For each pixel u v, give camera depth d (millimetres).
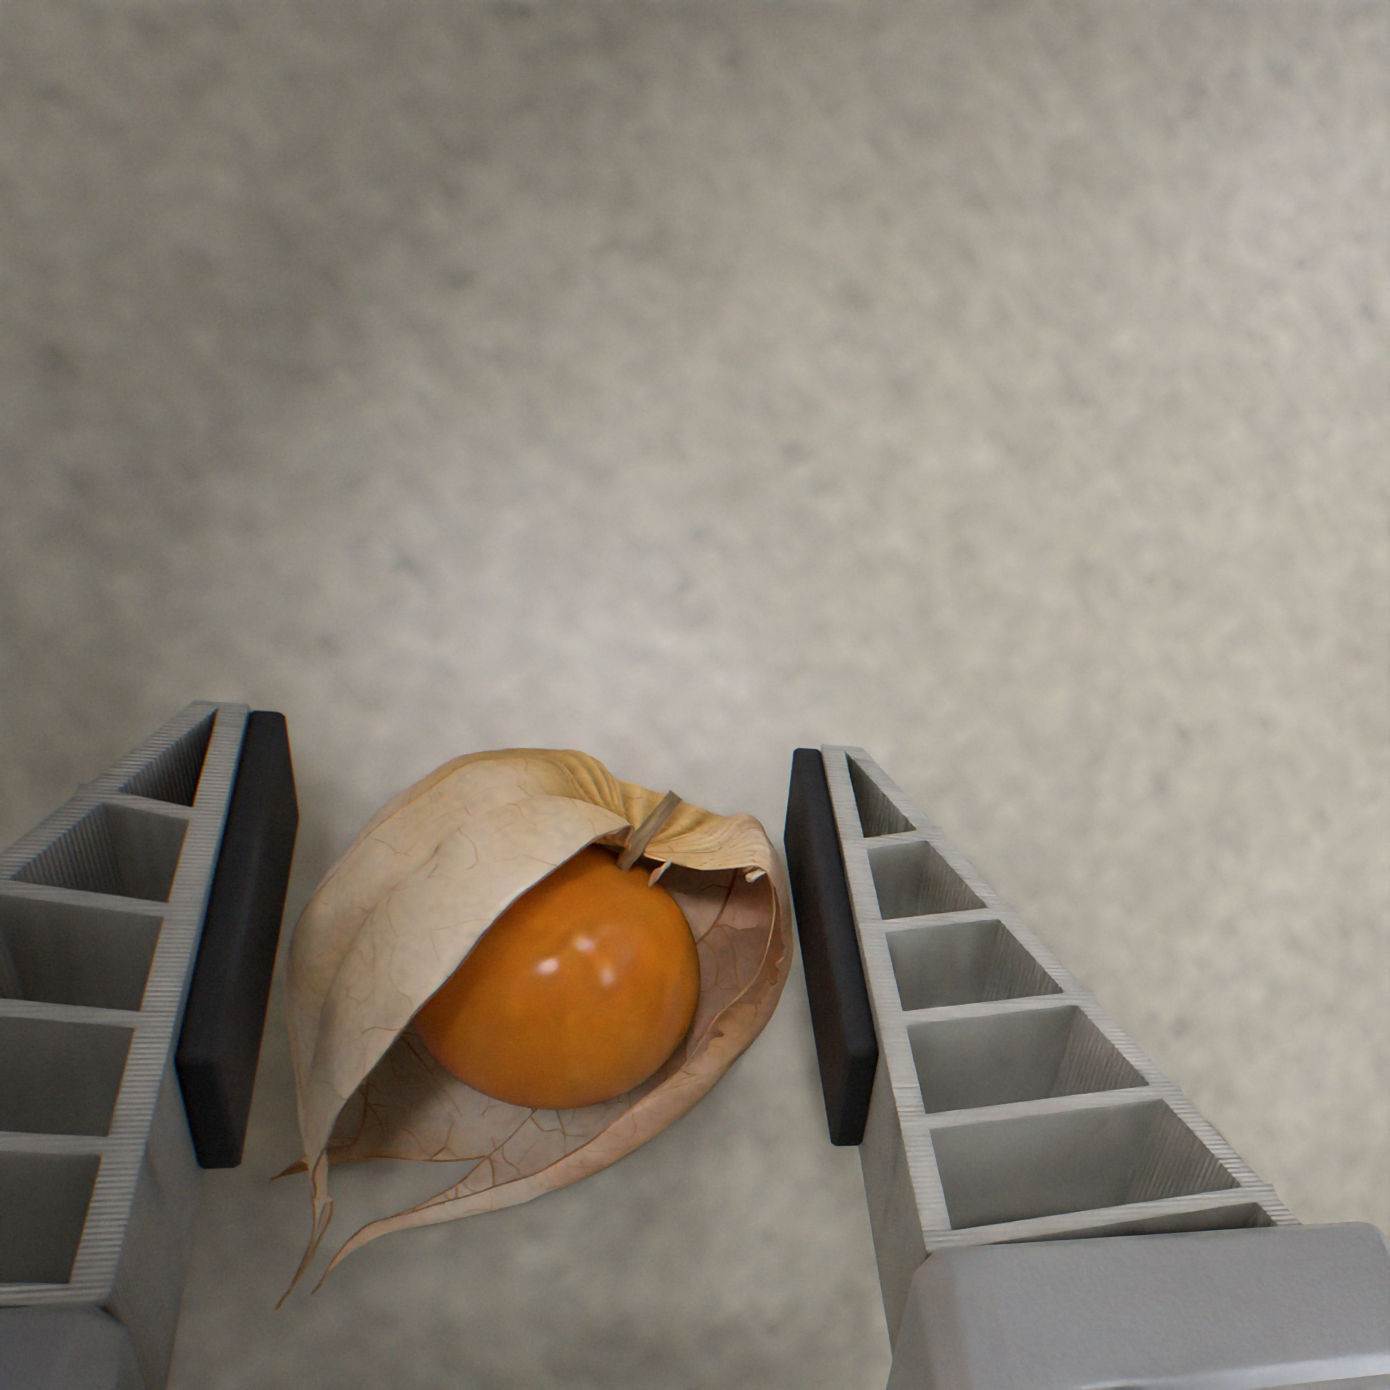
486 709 115
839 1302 127
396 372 111
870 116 122
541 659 116
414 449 112
